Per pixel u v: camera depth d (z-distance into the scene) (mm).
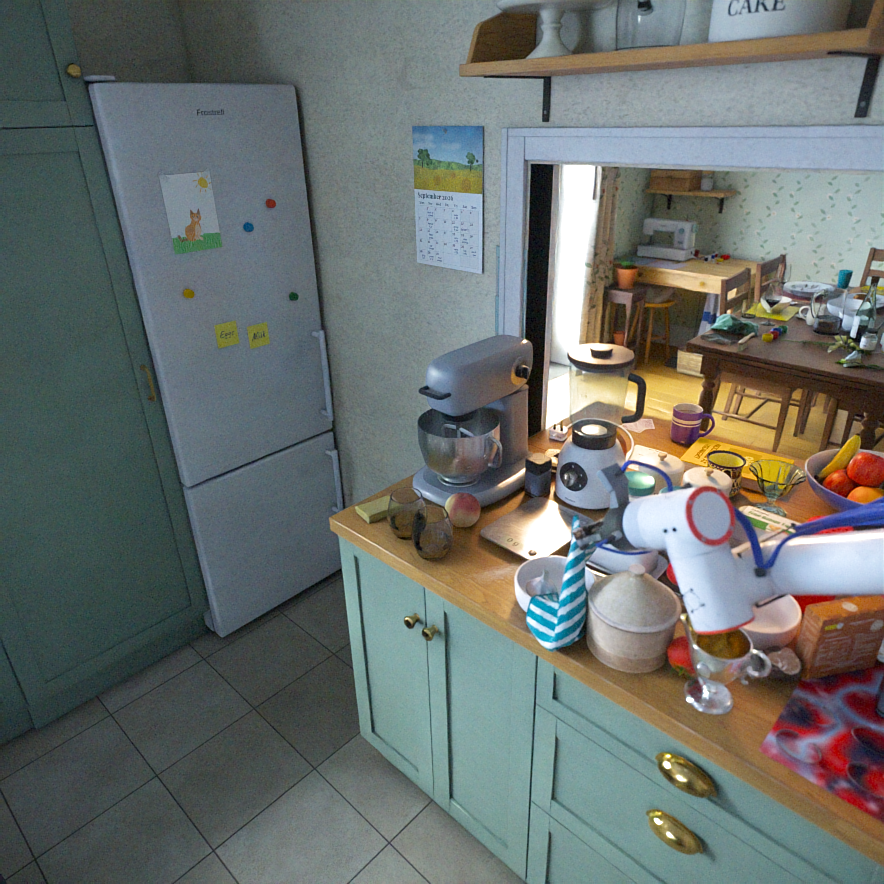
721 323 3283
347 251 2169
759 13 989
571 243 4693
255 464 2343
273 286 2183
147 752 2083
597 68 1201
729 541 1424
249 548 2431
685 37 1265
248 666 2393
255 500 2386
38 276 1739
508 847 1569
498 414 1683
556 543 1438
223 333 2101
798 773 955
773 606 1242
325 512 2656
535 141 1541
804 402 3807
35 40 1593
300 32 1974
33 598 1975
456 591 1331
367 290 2166
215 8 2211
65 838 1847
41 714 2168
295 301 2261
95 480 2004
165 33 2343
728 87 1244
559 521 1514
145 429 2070
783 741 1002
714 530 869
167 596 2307
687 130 1302
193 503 2207
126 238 1836
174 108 1804
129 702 2262
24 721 2154
